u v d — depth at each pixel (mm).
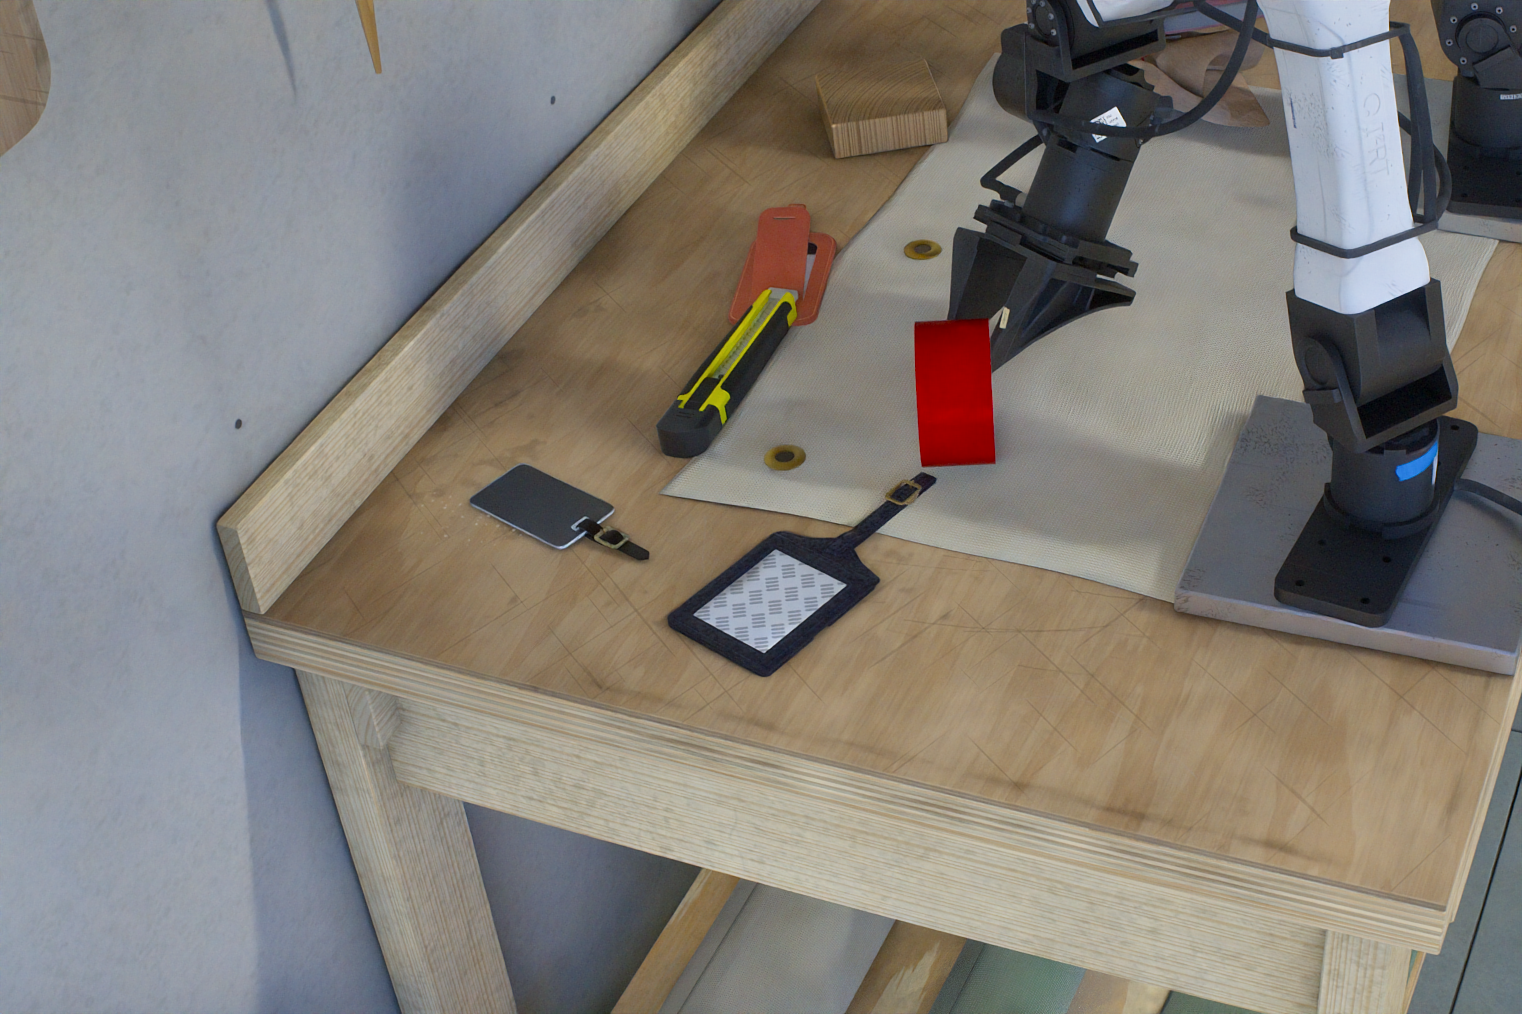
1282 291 1602
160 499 1357
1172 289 1617
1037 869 1358
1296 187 1284
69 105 1213
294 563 1461
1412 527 1338
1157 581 1376
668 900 2163
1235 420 1491
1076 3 1399
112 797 1366
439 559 1467
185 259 1334
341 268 1483
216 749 1457
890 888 1427
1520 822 2331
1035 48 1441
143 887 1411
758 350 1570
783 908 1885
